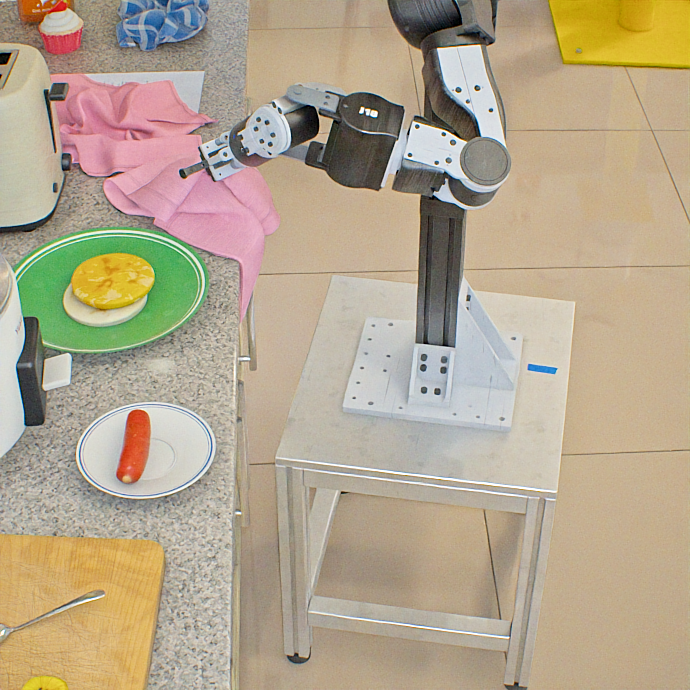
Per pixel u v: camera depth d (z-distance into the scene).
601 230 3.329
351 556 2.541
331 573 2.510
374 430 2.098
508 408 2.120
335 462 2.046
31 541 1.320
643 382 2.908
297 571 2.201
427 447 2.070
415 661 2.357
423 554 2.545
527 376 2.192
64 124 1.864
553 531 2.587
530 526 2.051
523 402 2.146
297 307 3.097
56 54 2.109
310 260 3.230
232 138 1.633
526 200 3.424
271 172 3.515
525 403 2.144
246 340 3.010
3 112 1.632
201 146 1.652
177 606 1.285
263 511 2.626
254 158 1.624
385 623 2.247
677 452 2.747
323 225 3.337
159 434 1.452
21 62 1.691
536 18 4.192
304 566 2.191
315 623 2.277
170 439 1.447
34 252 1.677
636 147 3.621
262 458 2.735
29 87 1.653
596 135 3.664
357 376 2.176
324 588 2.482
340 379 2.186
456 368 2.143
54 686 1.130
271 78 3.889
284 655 2.367
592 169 3.536
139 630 1.240
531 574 2.125
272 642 2.388
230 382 1.526
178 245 1.689
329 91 1.557
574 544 2.562
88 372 1.538
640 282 3.172
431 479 2.026
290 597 2.244
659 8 4.239
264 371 2.933
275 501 2.646
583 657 2.360
